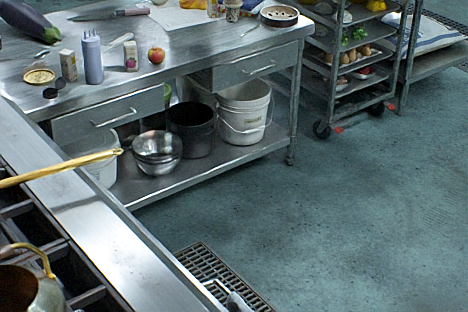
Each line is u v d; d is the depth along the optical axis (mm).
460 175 3181
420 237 2813
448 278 2623
